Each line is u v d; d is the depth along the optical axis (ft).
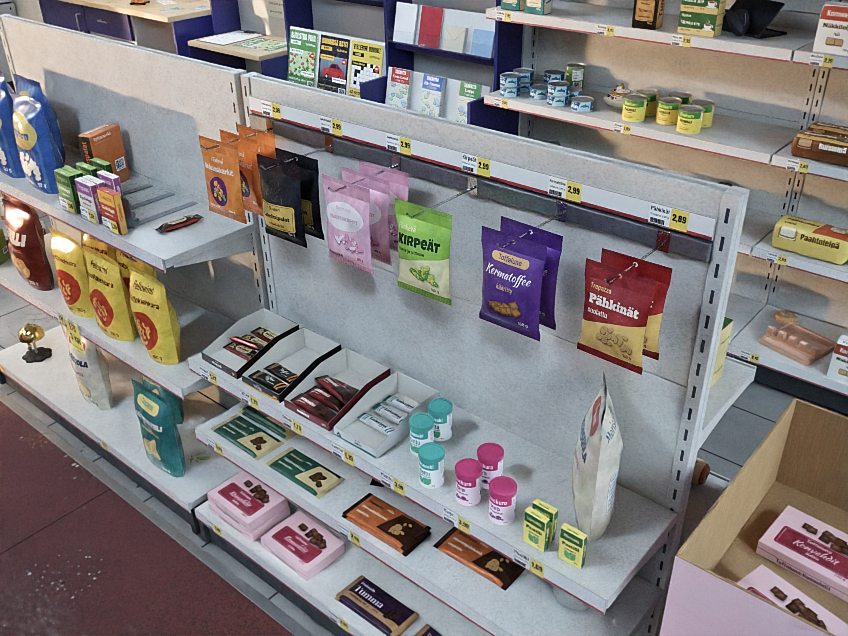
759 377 10.054
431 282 5.160
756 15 9.040
